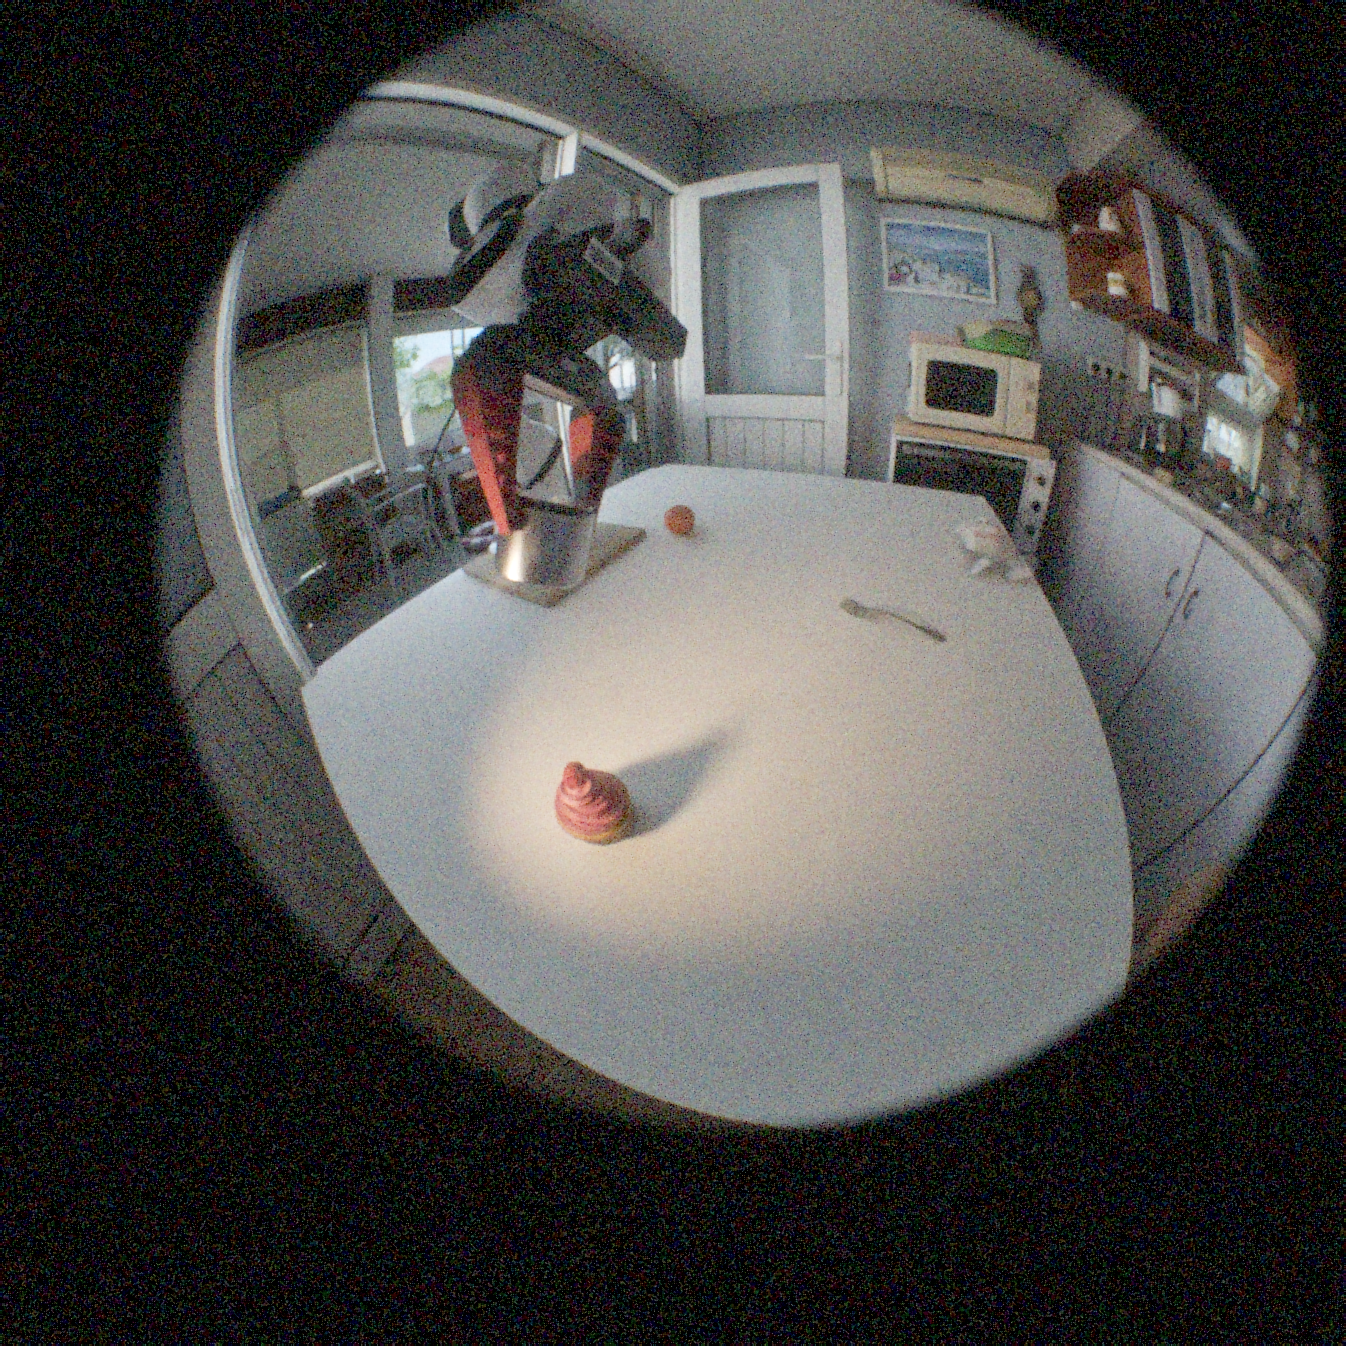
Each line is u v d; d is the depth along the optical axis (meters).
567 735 0.315
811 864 0.205
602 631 0.470
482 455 0.161
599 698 0.364
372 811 0.166
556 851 0.202
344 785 0.172
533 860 0.189
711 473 1.160
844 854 0.210
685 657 0.428
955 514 0.821
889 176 0.883
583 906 0.163
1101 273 0.766
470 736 0.291
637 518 0.833
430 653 0.397
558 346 0.200
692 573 0.606
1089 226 0.670
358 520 1.946
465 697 0.339
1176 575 0.447
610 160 0.807
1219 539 0.308
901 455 1.138
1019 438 1.075
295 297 0.736
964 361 0.966
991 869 0.166
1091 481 0.917
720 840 0.228
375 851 0.130
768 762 0.297
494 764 0.268
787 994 0.108
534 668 0.398
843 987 0.108
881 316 1.328
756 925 0.162
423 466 1.787
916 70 0.438
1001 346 0.963
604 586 0.572
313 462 1.419
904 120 0.771
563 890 0.172
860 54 0.426
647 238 0.172
